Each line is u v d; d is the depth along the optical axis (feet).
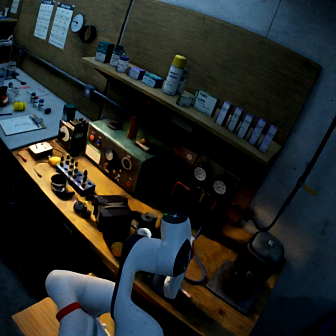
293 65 3.638
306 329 4.789
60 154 5.122
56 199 4.134
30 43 7.512
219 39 4.188
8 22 7.739
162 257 2.169
